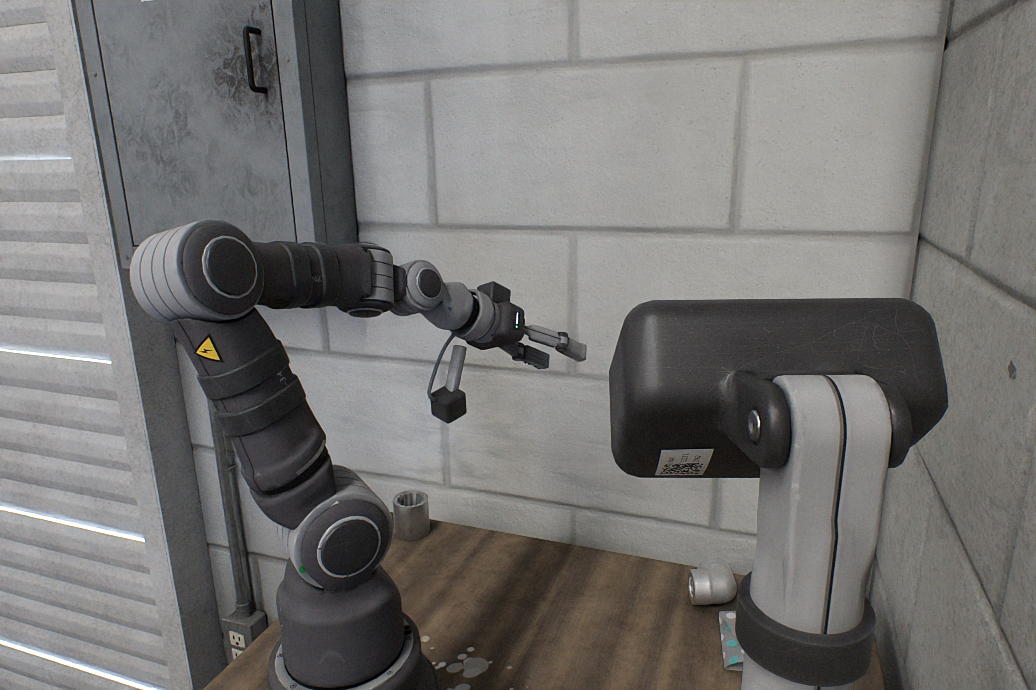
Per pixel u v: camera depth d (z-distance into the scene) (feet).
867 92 2.450
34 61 3.579
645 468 0.741
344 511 1.456
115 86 3.165
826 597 0.543
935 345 0.634
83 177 3.456
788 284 2.709
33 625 4.816
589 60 2.748
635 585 2.677
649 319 0.650
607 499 3.229
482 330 1.971
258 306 3.644
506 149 2.956
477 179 3.037
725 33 2.555
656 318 0.648
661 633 2.409
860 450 0.514
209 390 1.340
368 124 3.152
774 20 2.490
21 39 3.561
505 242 3.071
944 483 1.936
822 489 0.524
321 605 1.490
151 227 3.311
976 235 1.820
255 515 4.058
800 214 2.628
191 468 4.100
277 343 1.407
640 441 0.682
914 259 2.543
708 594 2.493
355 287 1.633
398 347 3.410
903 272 2.560
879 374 0.620
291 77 2.837
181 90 3.045
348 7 3.035
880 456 0.515
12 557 4.656
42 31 3.510
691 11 2.575
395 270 1.771
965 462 1.762
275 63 2.850
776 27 2.494
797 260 2.675
